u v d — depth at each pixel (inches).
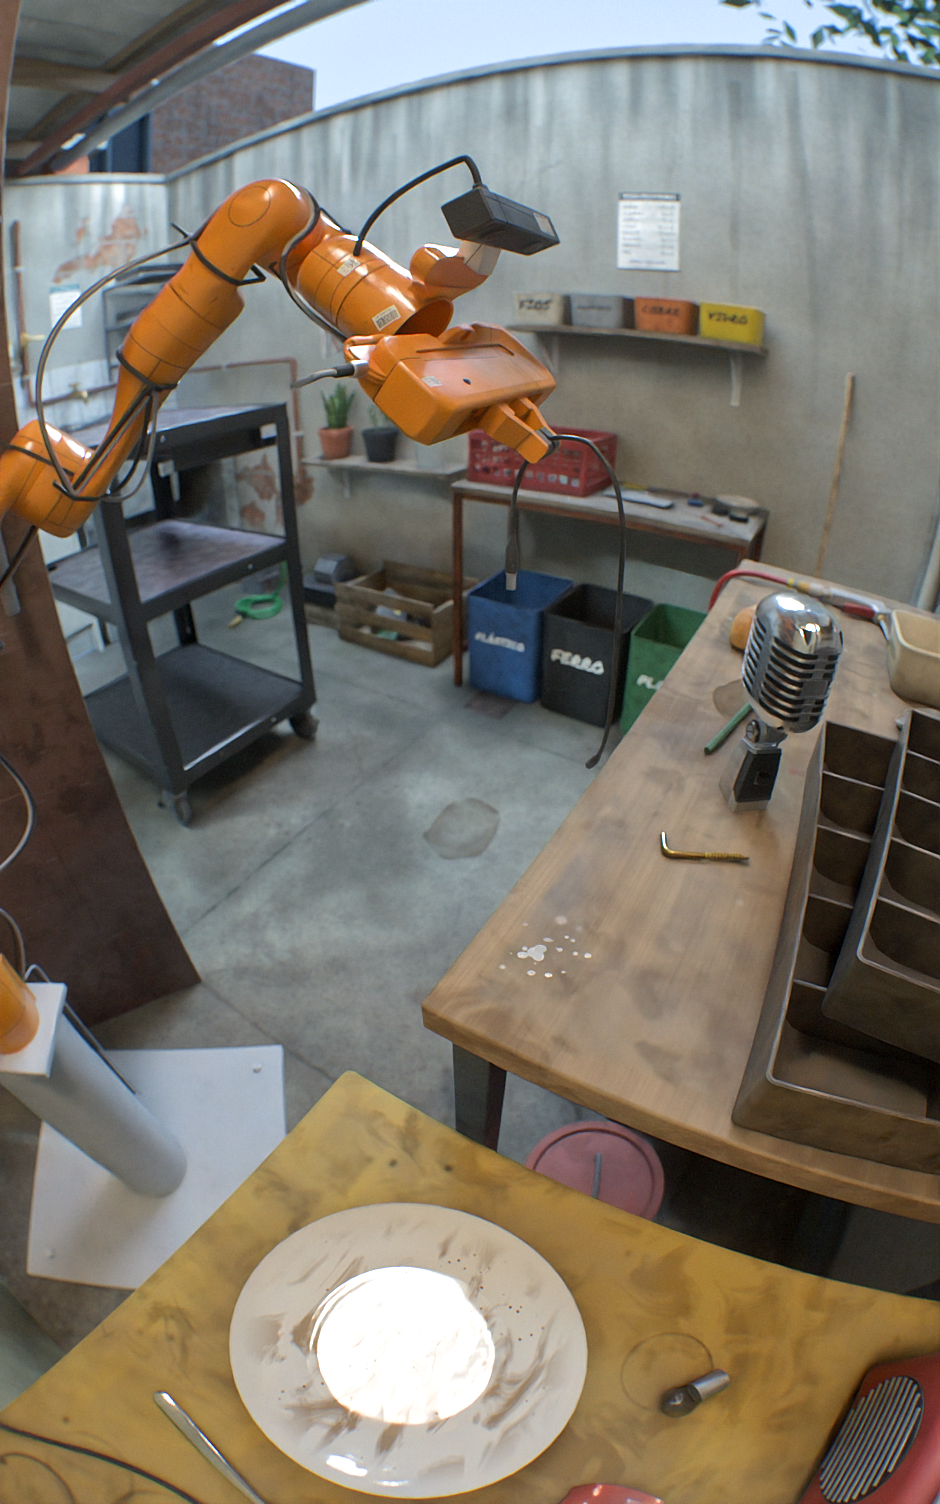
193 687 77.28
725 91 46.11
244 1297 10.23
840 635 15.42
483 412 16.19
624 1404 8.43
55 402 94.71
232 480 117.54
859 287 52.66
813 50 36.80
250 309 97.52
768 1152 10.44
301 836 66.23
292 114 215.21
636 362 72.06
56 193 73.14
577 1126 33.04
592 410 78.49
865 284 52.06
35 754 33.38
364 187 75.37
